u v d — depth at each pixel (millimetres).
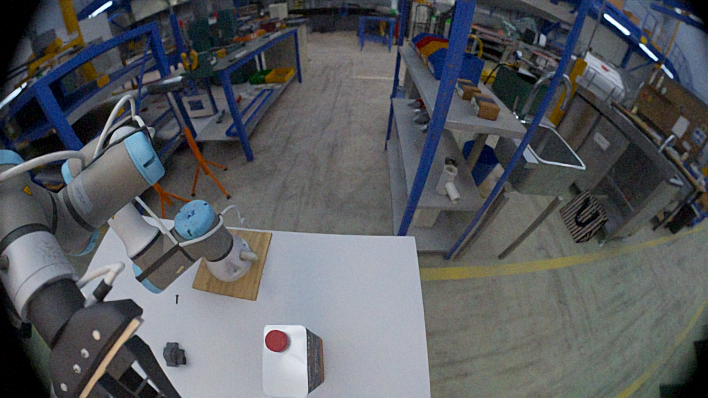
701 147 874
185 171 1760
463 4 379
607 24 4682
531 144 1010
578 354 828
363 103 2715
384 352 409
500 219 1576
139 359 77
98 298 76
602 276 1183
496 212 925
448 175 895
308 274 525
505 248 1400
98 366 58
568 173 731
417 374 375
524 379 802
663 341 626
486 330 1027
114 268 91
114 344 72
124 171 148
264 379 223
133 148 155
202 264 497
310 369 260
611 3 3231
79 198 112
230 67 1321
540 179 769
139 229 287
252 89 2498
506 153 924
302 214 1527
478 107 663
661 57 3338
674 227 1393
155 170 179
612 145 1300
